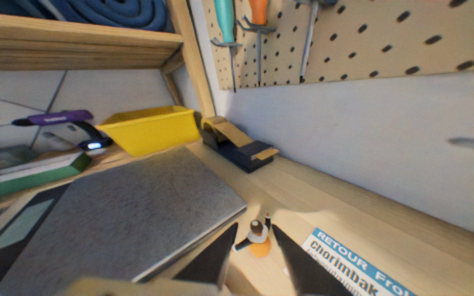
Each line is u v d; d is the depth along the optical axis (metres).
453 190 0.134
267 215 0.134
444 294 0.101
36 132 0.496
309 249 0.135
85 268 0.117
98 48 0.300
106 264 0.118
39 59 0.334
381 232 0.144
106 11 0.241
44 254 0.131
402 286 0.106
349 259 0.125
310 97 0.197
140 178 0.236
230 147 0.356
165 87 0.680
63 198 0.205
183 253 0.131
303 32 0.155
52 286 0.107
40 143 0.528
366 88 0.146
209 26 0.269
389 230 0.145
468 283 0.105
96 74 0.524
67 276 0.112
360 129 0.169
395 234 0.141
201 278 0.062
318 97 0.188
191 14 0.311
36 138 0.516
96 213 0.172
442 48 0.097
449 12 0.089
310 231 0.152
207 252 0.083
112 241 0.137
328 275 0.064
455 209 0.140
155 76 0.634
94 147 0.506
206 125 0.383
